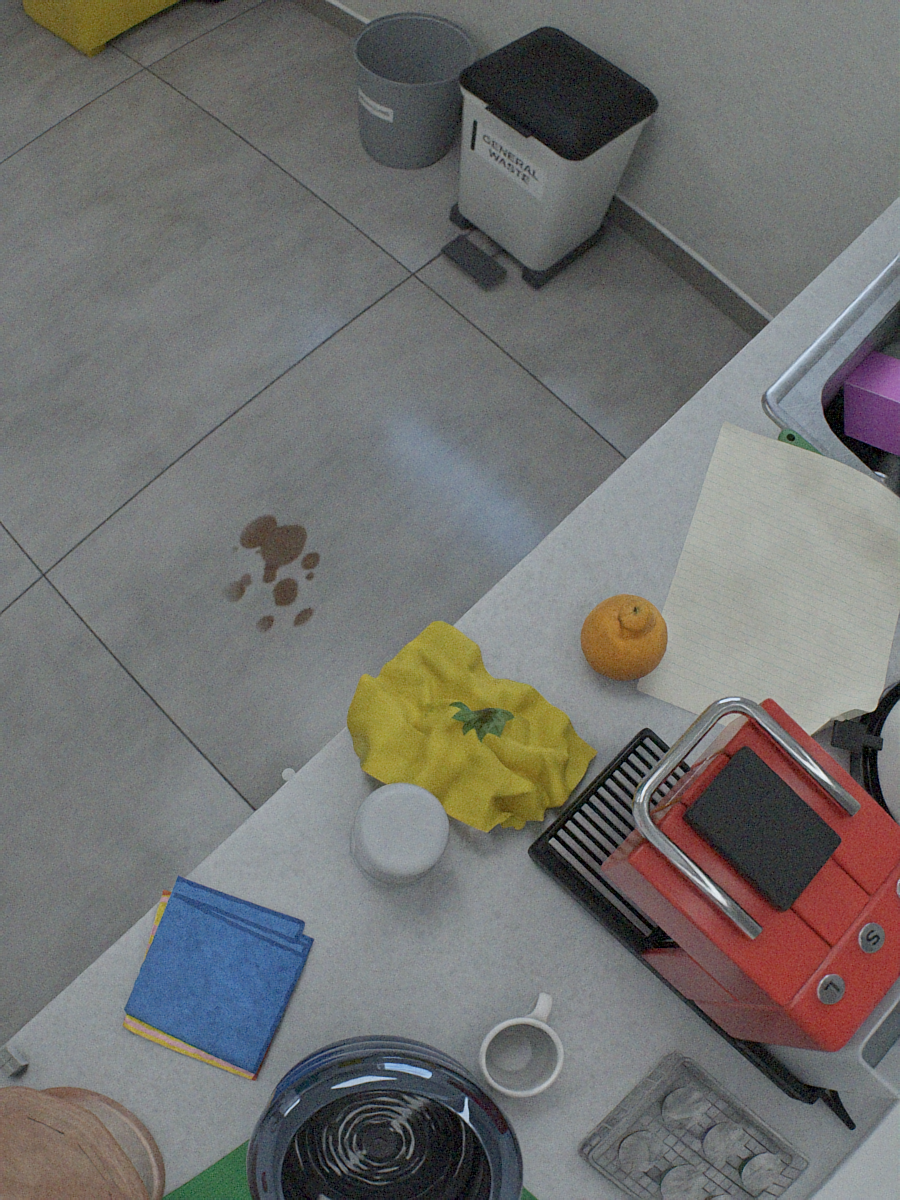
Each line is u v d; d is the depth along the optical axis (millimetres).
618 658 811
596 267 2090
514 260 2078
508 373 1987
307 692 1757
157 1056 734
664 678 866
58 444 1868
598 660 823
